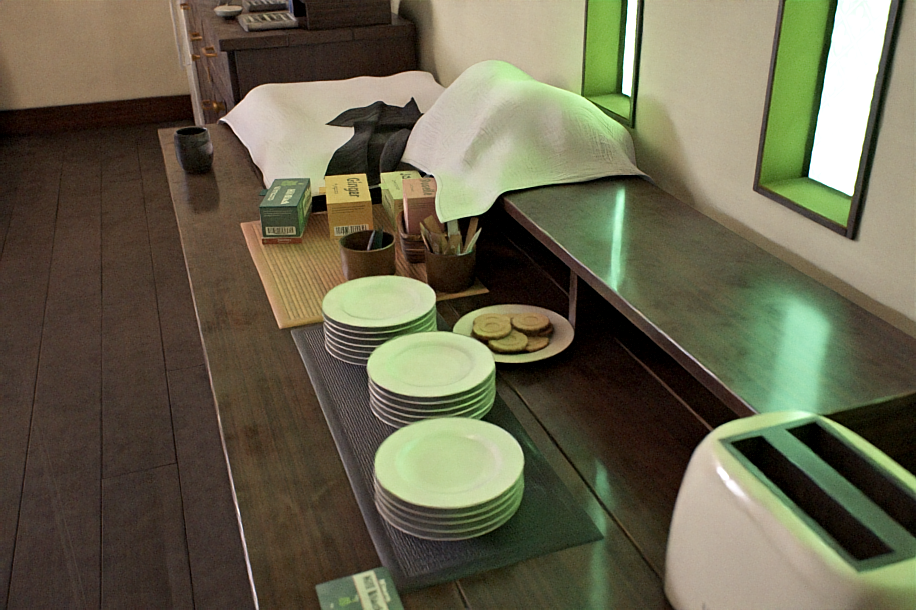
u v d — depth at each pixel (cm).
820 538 64.2
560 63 178.2
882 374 92.4
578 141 146.7
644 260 118.8
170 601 181.0
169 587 184.4
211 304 140.5
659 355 123.4
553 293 141.2
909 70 98.2
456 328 127.7
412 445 96.6
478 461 94.6
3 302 303.8
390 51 260.7
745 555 68.7
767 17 118.3
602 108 163.7
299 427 109.9
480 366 108.4
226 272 151.1
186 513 204.8
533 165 147.6
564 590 85.0
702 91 134.6
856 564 61.8
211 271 151.6
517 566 87.9
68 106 483.1
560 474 100.6
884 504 70.9
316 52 253.9
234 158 207.2
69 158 445.8
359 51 257.8
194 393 250.0
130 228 361.3
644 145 153.0
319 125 203.0
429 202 147.3
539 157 148.2
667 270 115.8
